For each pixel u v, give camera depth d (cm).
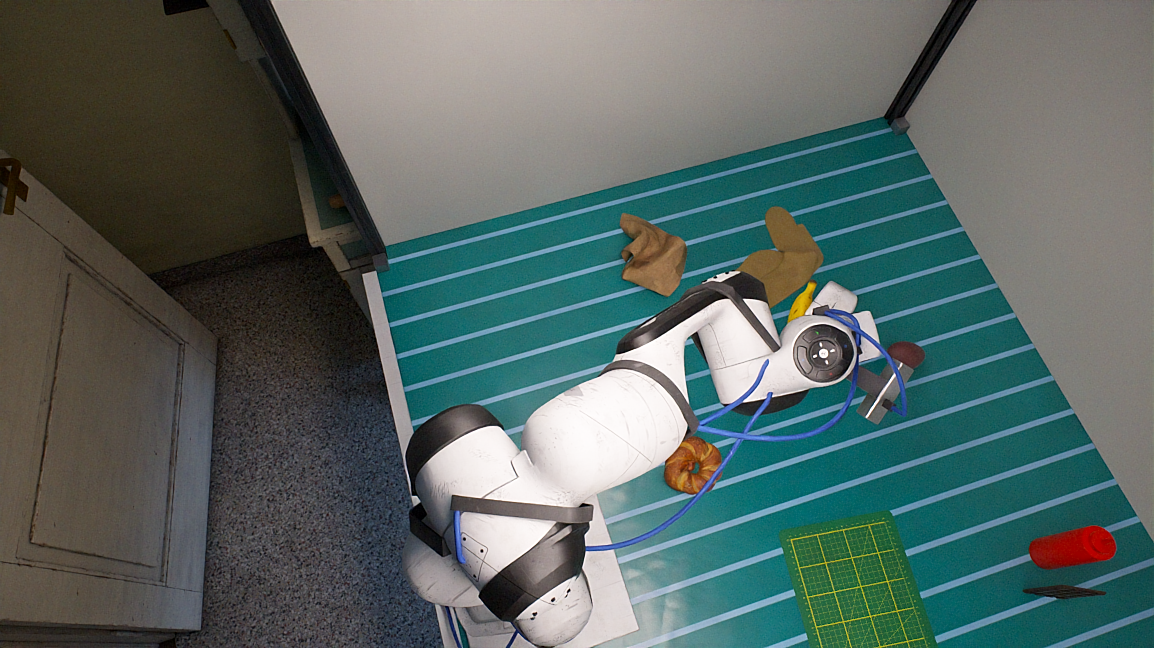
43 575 151.8
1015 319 158.4
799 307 116.4
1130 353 133.5
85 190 206.1
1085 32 124.7
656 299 158.7
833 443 146.8
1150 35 114.3
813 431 84.8
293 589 218.4
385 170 140.1
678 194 169.5
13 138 184.0
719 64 142.8
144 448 195.9
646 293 159.3
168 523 203.0
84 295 178.2
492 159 147.1
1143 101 118.2
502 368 151.8
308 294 256.5
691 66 140.7
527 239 164.0
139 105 186.9
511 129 140.8
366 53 114.3
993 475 144.9
